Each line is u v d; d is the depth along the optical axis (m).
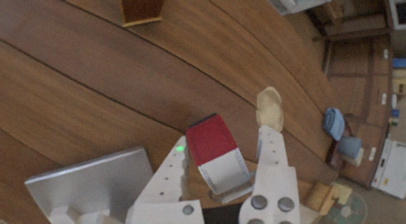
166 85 0.162
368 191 0.799
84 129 0.137
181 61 0.164
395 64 0.644
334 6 0.801
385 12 0.552
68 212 0.116
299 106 0.248
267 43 0.202
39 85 0.110
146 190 0.069
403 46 0.625
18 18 0.083
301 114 0.254
